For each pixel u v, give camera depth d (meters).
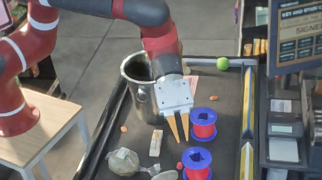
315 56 1.360
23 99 1.568
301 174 1.380
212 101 1.553
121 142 1.434
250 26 1.780
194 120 1.360
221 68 1.681
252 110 1.443
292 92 1.528
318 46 1.342
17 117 1.556
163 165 1.326
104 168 1.346
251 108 1.440
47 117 1.628
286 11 1.254
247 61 1.703
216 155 1.333
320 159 1.246
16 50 1.359
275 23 1.269
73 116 1.621
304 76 1.488
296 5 1.250
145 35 1.006
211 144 1.375
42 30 1.372
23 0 1.038
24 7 2.615
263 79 1.624
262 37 1.729
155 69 1.020
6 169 2.467
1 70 1.350
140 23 0.942
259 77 1.639
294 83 1.569
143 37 1.026
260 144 1.349
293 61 1.353
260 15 1.822
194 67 1.746
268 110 1.476
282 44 1.311
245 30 1.725
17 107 1.538
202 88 1.624
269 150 1.311
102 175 1.322
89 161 1.365
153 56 1.028
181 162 1.327
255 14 1.853
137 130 1.473
